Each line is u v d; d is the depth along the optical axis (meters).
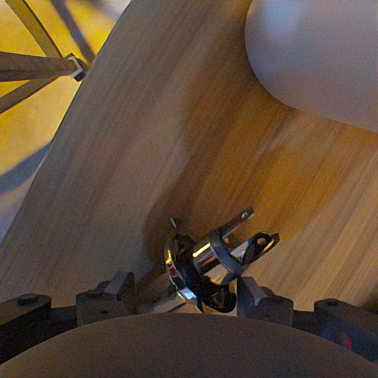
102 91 0.135
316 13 0.097
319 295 0.211
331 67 0.098
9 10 0.680
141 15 0.136
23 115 0.734
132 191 0.149
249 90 0.168
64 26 0.743
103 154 0.140
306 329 0.120
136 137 0.146
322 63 0.102
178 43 0.147
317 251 0.204
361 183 0.209
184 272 0.140
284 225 0.190
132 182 0.148
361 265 0.222
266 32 0.133
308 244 0.200
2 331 0.074
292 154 0.185
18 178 0.752
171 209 0.160
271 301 0.123
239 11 0.157
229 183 0.172
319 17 0.096
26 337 0.084
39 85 0.595
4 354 0.081
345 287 0.219
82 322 0.071
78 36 0.766
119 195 0.146
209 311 0.132
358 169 0.206
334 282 0.214
